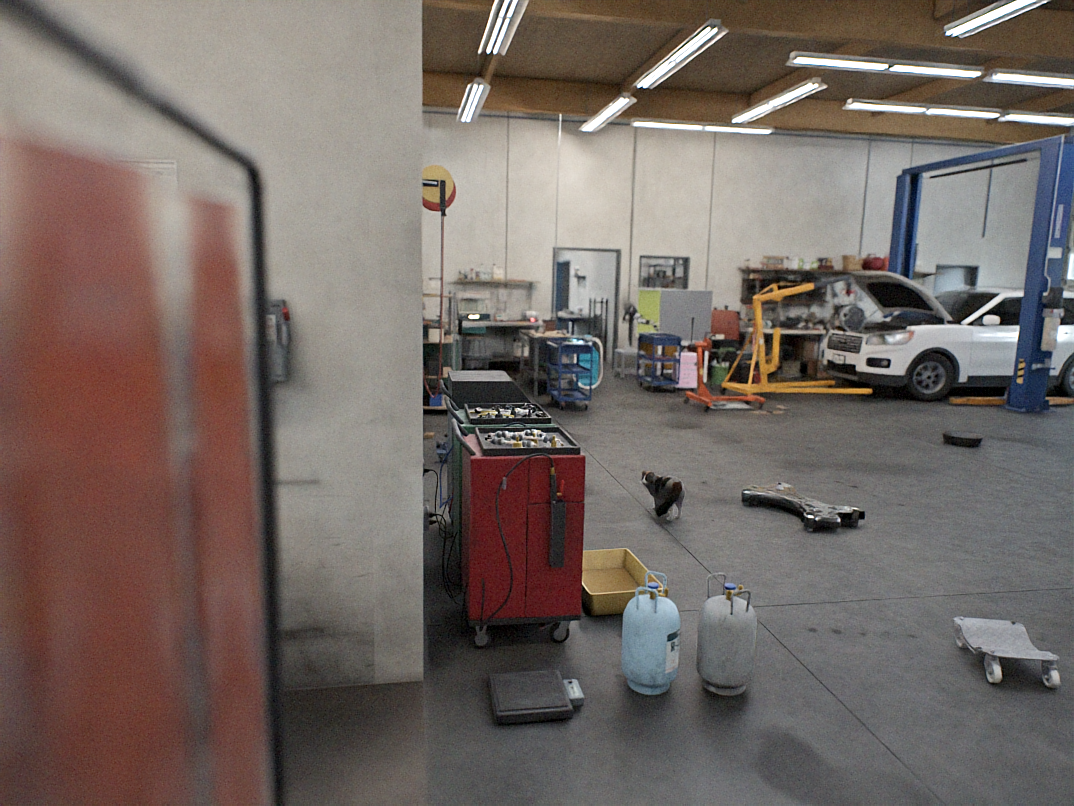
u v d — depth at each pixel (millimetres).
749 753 2722
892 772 2635
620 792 2499
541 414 4176
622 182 13551
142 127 2632
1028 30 8833
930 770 2651
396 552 3046
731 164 13853
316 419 2903
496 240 13325
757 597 4070
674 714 2955
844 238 14487
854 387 12456
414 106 2779
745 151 13859
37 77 2551
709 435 8305
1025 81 9142
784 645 3539
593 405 10079
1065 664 3424
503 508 3305
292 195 2755
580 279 17682
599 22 9685
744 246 14157
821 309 14646
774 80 12263
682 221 13866
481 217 13214
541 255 13510
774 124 13344
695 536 5016
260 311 1086
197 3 2599
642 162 13556
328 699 3001
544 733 2812
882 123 13698
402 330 2905
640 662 3050
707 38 7854
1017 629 3501
